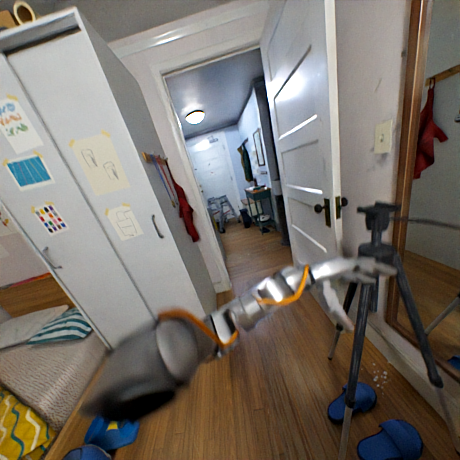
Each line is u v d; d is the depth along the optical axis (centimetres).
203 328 23.2
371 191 79.2
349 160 86.7
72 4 90.1
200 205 158.4
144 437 95.5
